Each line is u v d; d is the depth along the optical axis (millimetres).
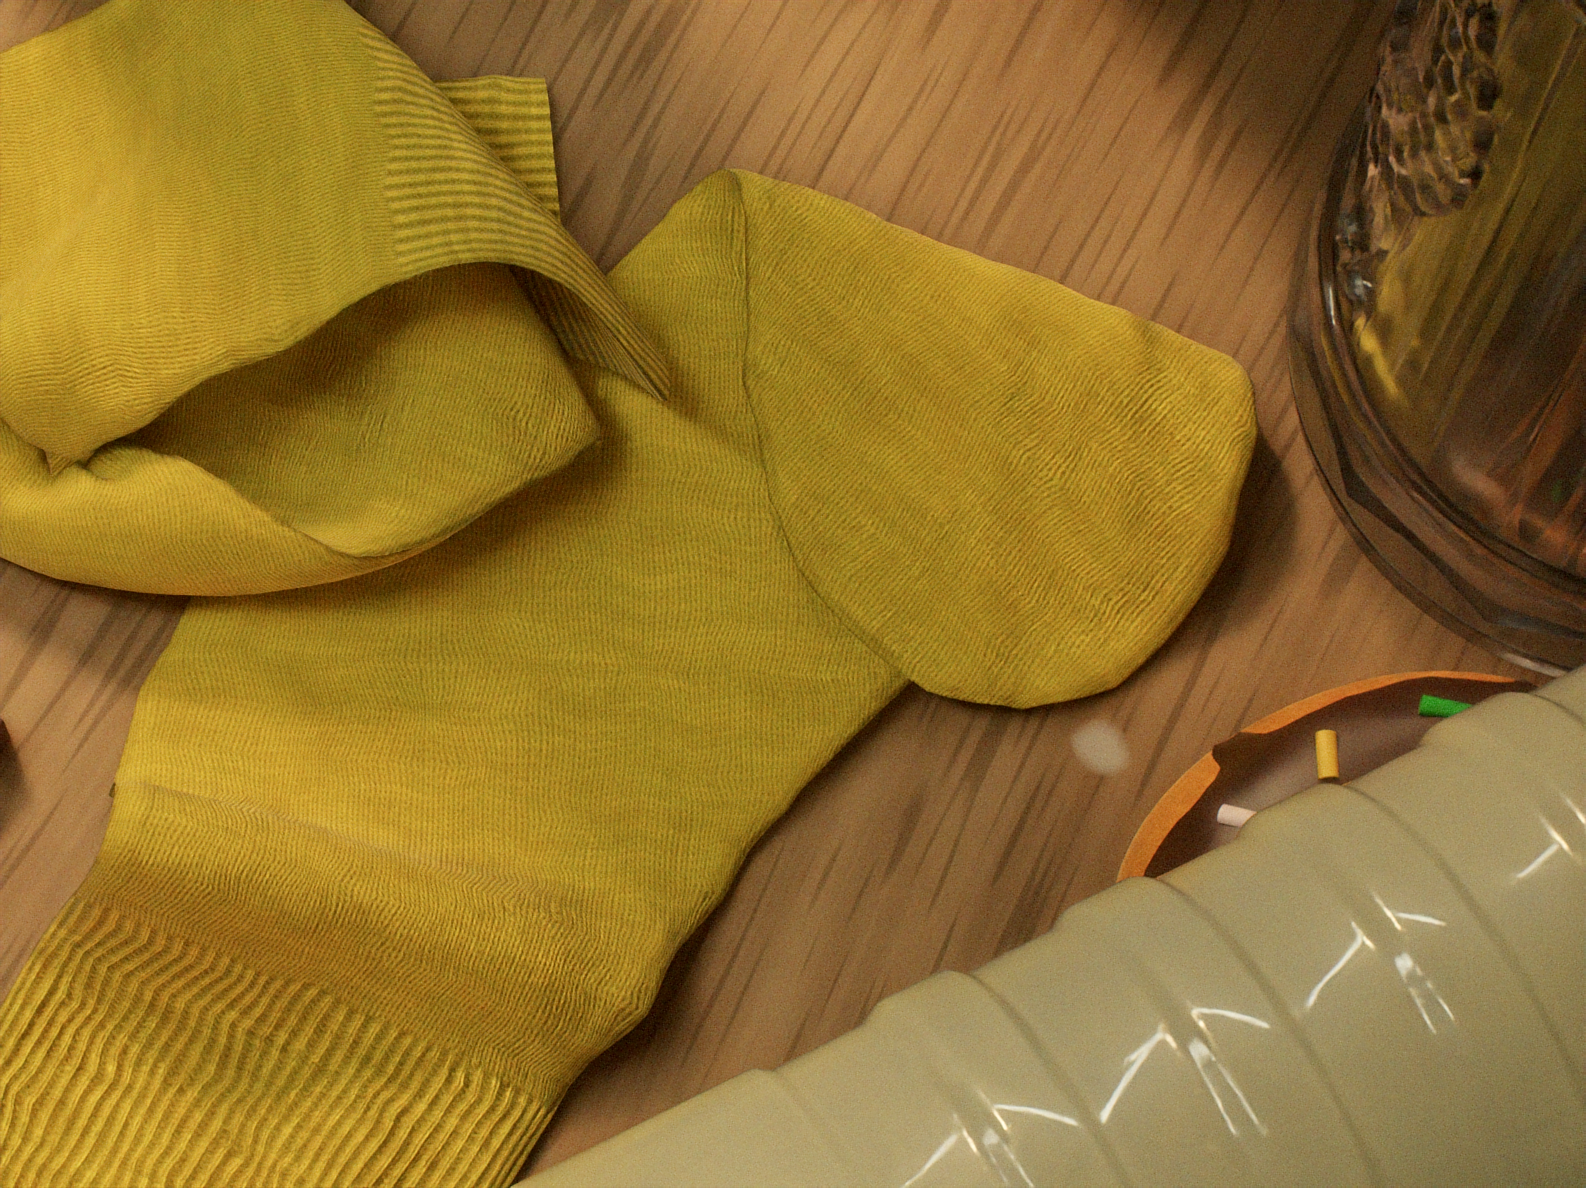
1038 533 609
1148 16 641
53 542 600
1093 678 606
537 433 601
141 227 605
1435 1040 481
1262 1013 483
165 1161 585
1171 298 627
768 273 613
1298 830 503
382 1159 584
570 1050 585
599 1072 592
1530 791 496
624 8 642
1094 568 608
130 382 594
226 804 581
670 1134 494
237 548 595
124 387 594
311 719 606
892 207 632
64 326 595
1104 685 606
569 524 614
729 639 607
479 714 605
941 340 610
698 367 620
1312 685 608
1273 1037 481
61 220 622
